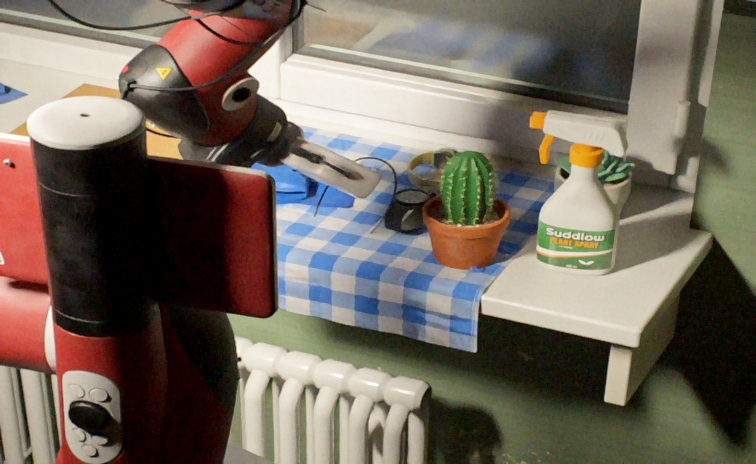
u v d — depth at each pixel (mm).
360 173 1978
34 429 2669
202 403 1601
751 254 2205
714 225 2201
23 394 2885
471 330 2111
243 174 1437
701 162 2156
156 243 1498
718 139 2129
